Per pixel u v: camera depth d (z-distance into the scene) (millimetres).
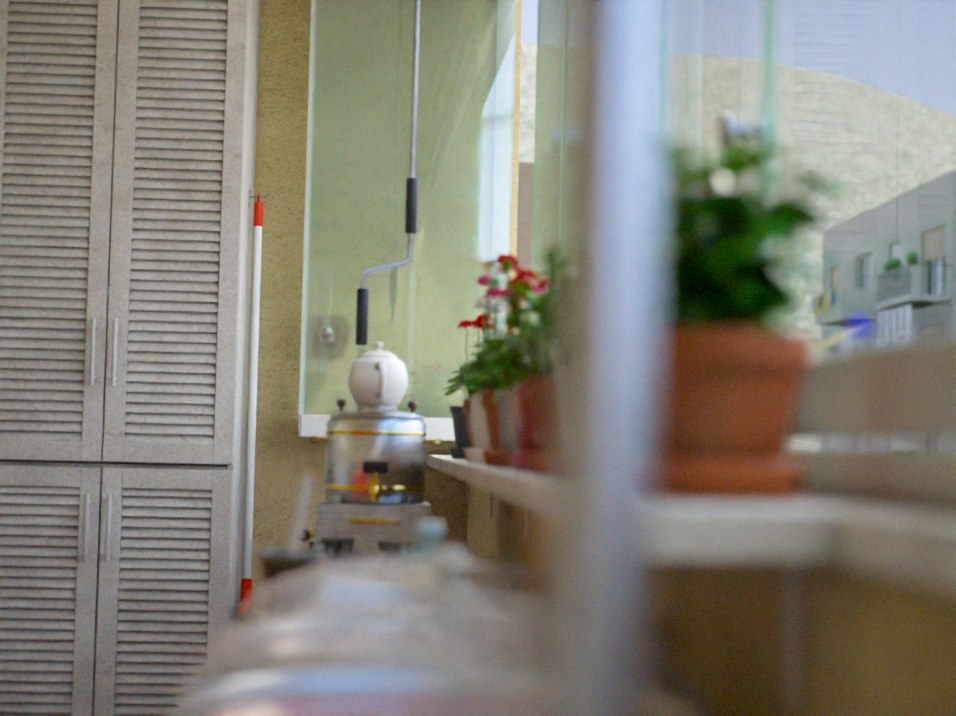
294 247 4781
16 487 4295
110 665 4279
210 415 4339
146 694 4293
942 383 967
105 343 4322
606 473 478
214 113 4375
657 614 1576
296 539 1702
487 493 3962
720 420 1019
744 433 1020
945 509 946
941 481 949
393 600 1102
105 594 4287
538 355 2275
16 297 4325
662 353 1029
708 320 1054
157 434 4329
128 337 4327
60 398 4308
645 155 486
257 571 4729
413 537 3244
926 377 995
